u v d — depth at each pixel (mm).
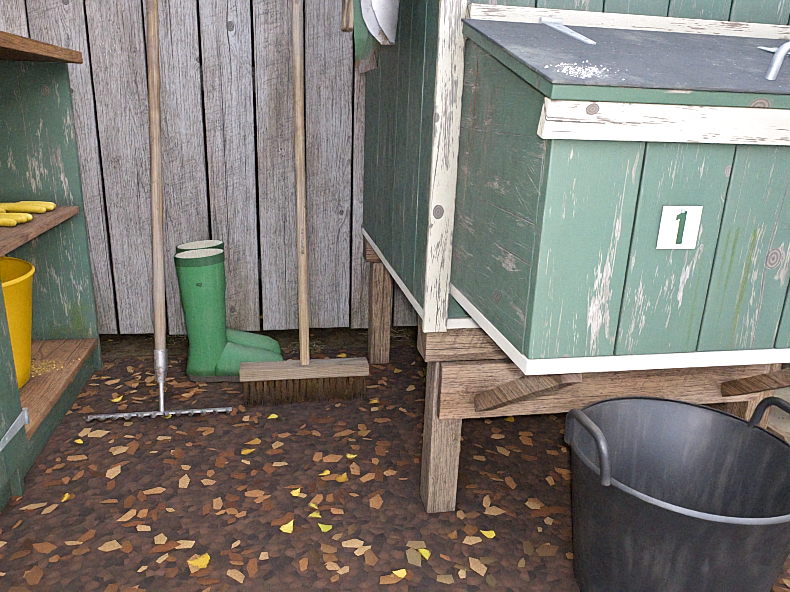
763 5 1013
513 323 768
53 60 1478
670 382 1207
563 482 1347
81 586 1013
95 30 1686
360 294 2058
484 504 1258
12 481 1217
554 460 1431
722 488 1091
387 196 1437
